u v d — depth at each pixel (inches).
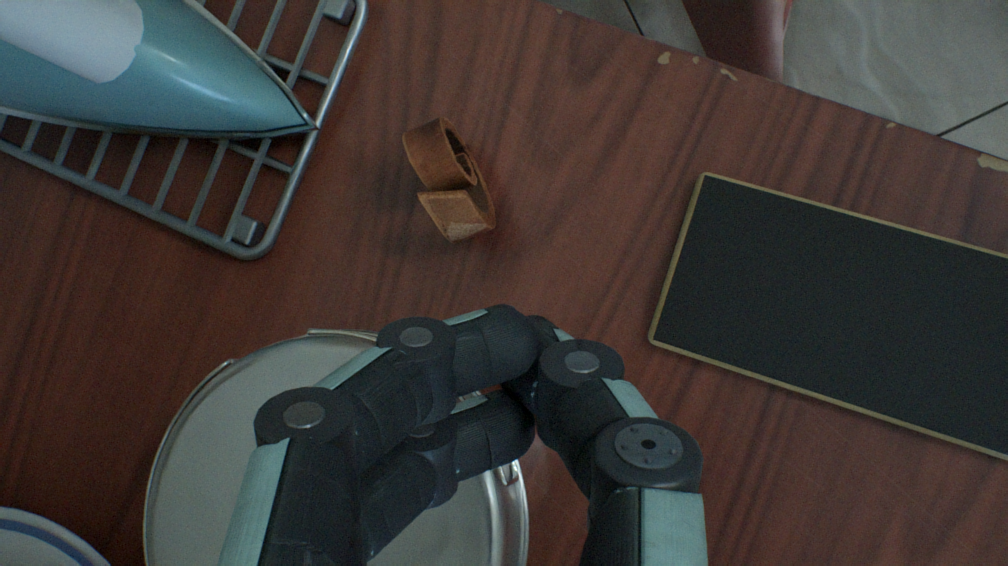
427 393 9.85
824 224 15.04
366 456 9.25
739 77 15.94
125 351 18.27
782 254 15.16
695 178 15.97
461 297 16.77
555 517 16.05
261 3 18.20
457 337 10.27
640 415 9.98
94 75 15.12
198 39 16.06
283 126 16.90
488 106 16.94
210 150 18.20
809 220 15.10
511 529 13.87
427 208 15.12
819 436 15.17
